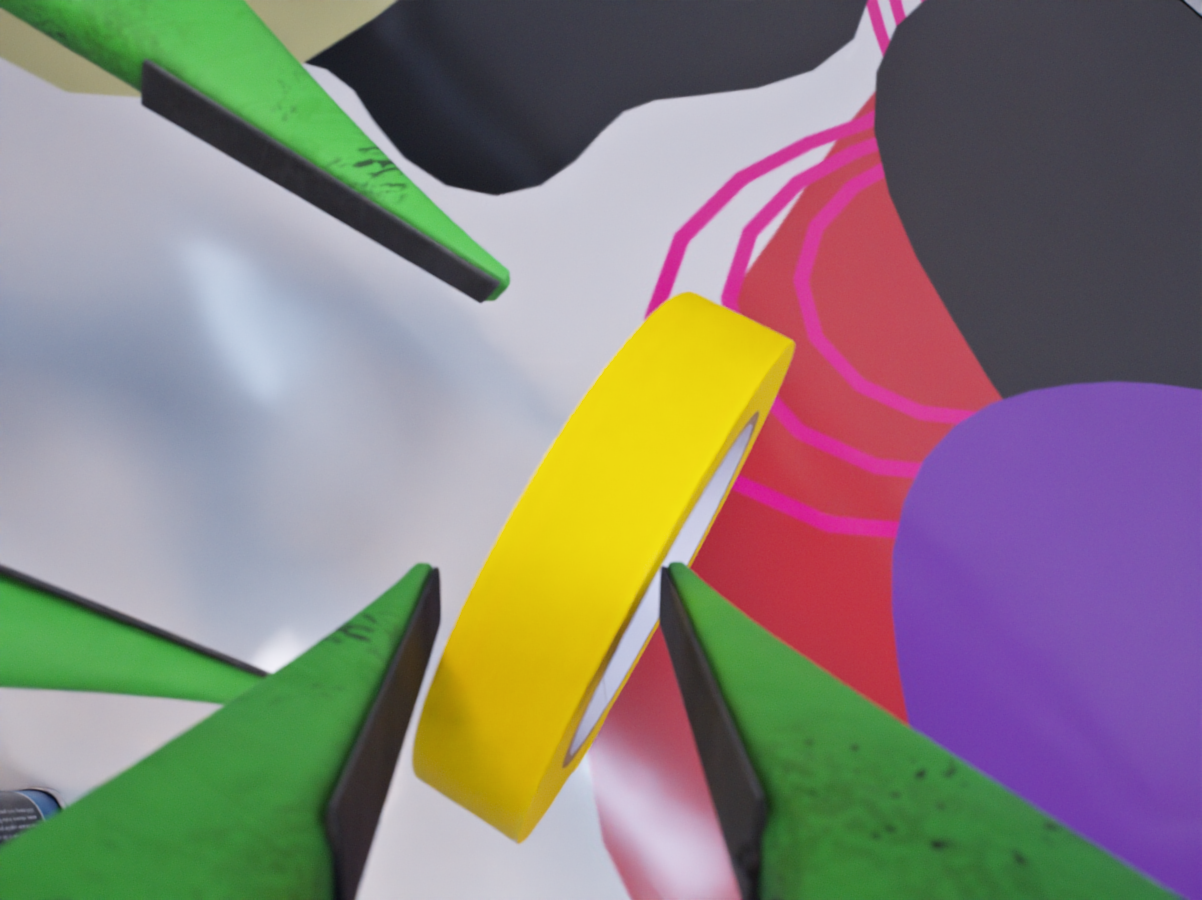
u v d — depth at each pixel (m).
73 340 0.365
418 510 0.365
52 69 0.407
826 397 0.418
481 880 0.323
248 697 0.103
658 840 0.338
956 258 0.460
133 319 0.372
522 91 0.449
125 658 0.137
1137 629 0.404
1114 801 0.374
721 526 0.386
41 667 0.132
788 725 0.098
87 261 0.378
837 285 0.441
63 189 0.387
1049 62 0.523
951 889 0.070
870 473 0.408
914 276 0.451
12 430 0.348
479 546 0.365
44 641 0.133
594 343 0.406
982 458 0.421
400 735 0.115
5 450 0.345
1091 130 0.509
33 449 0.347
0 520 0.336
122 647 0.137
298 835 0.079
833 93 0.485
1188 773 0.384
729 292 0.429
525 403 0.390
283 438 0.366
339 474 0.365
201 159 0.404
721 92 0.471
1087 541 0.415
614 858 0.333
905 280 0.449
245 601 0.342
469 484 0.373
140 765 0.088
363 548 0.356
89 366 0.362
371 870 0.318
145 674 0.138
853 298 0.440
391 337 0.390
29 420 0.351
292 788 0.085
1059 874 0.072
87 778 0.312
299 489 0.360
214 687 0.143
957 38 0.516
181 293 0.380
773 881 0.081
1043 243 0.474
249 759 0.089
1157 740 0.387
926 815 0.081
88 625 0.136
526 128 0.441
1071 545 0.413
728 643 0.121
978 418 0.428
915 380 0.430
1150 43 0.544
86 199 0.387
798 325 0.429
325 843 0.082
